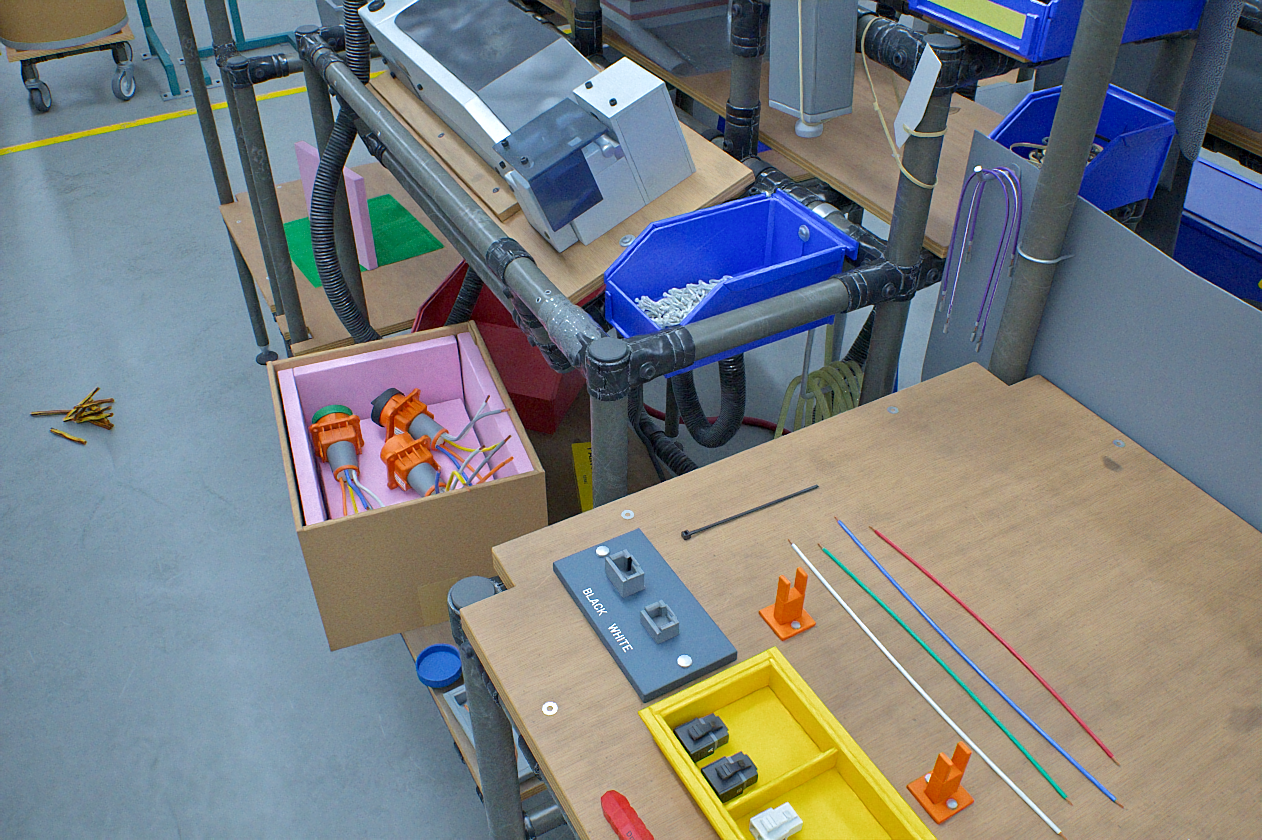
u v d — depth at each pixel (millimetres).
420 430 1297
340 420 1270
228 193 2049
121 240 2740
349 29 1235
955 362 871
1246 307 619
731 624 593
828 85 789
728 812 478
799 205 918
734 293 832
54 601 1759
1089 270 717
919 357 2338
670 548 639
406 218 2002
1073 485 685
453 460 1291
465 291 1526
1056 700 551
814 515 662
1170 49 869
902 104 774
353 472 1251
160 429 2124
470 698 681
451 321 1528
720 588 614
